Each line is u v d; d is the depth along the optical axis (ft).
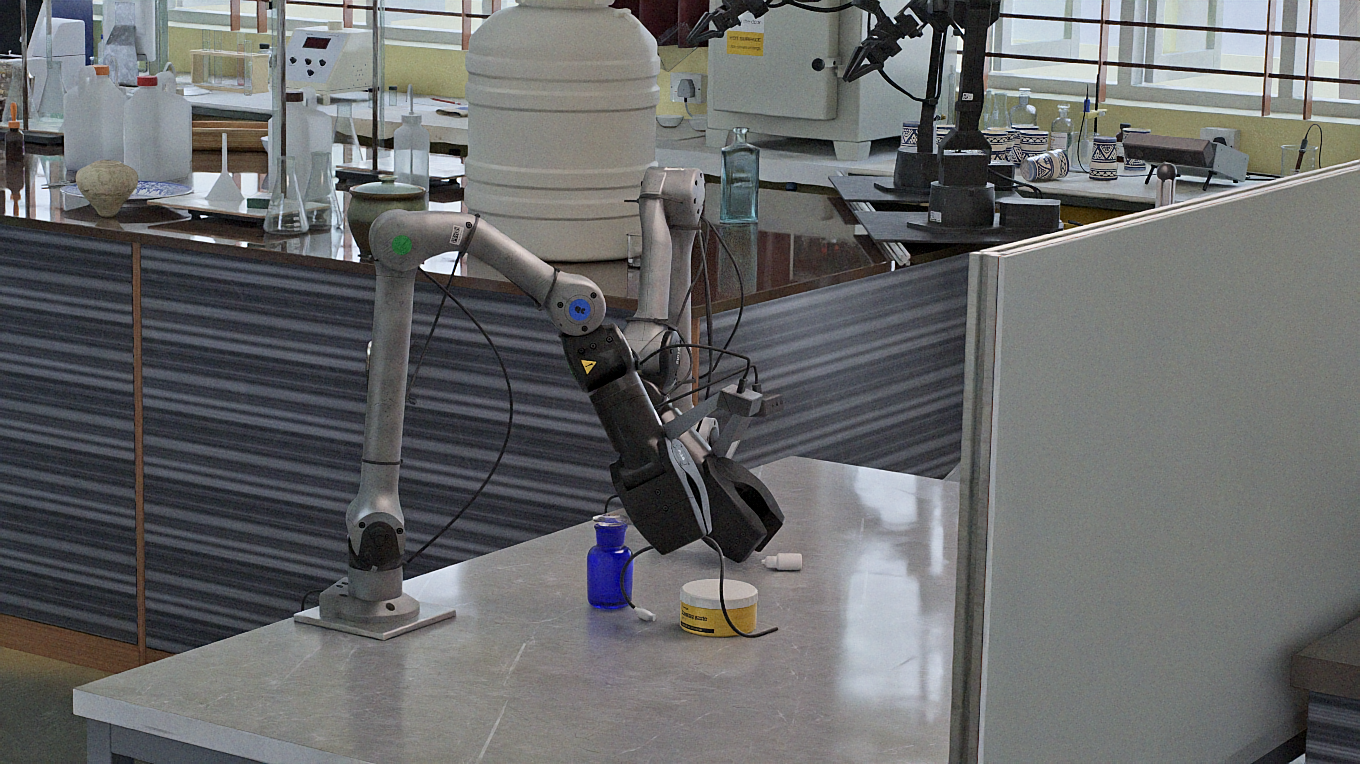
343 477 18.296
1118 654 9.565
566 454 17.331
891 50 19.758
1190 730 10.137
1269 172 27.087
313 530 18.495
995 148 26.449
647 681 11.185
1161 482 9.677
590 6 17.979
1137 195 25.353
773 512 12.840
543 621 11.954
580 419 17.238
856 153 27.239
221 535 18.928
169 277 18.842
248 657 11.376
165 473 19.116
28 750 18.084
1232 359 10.037
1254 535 10.395
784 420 17.612
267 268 18.380
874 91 27.353
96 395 19.350
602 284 17.244
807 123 27.476
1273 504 10.506
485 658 11.432
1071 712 9.323
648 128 18.144
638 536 13.340
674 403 13.488
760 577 12.694
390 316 11.651
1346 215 10.741
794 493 14.220
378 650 11.505
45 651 19.983
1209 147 13.389
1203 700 10.199
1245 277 10.042
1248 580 10.401
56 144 23.151
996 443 8.668
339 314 18.118
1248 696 10.536
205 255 18.646
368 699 10.890
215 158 22.523
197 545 19.056
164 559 19.235
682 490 11.732
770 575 12.729
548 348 17.288
